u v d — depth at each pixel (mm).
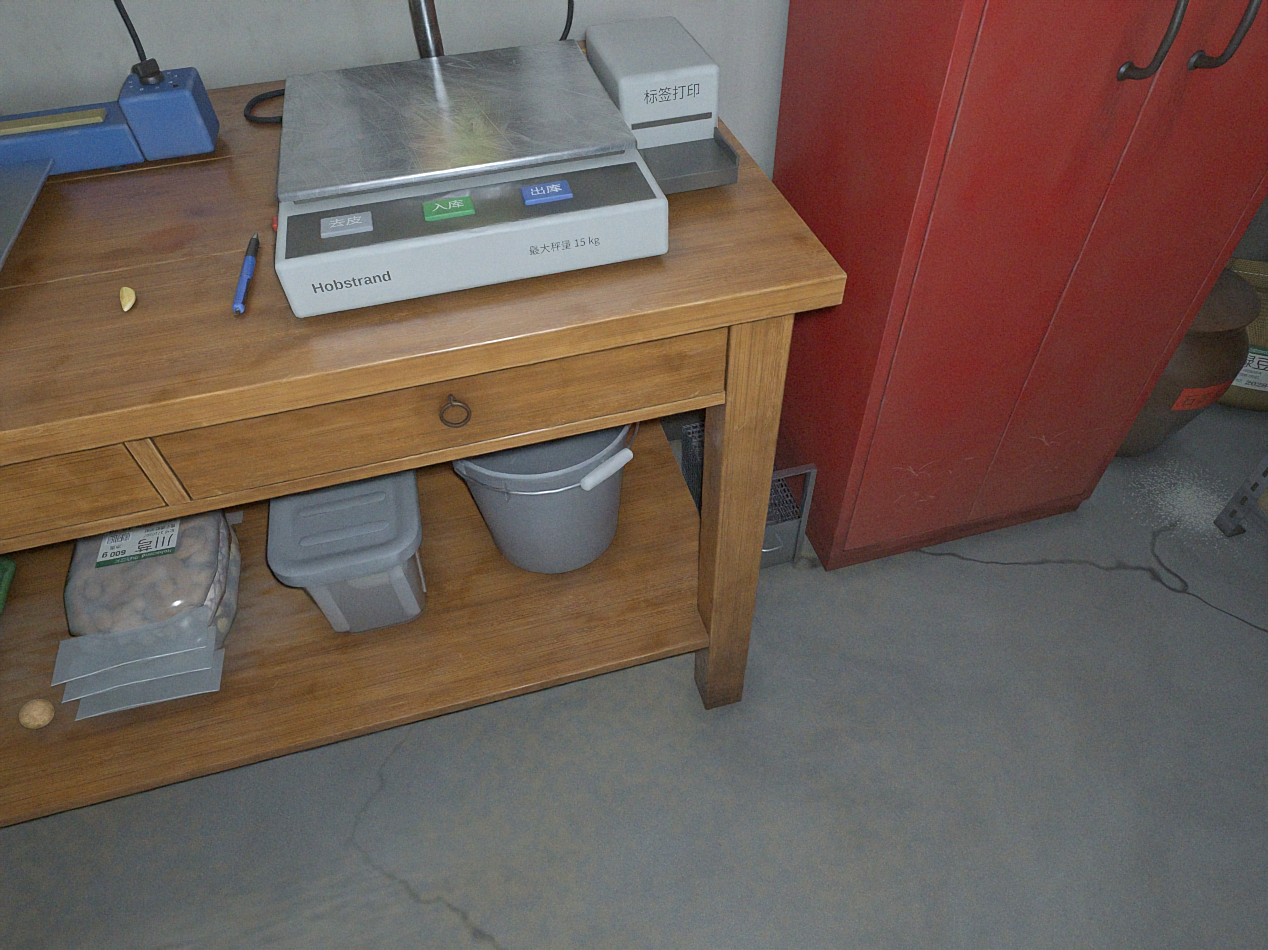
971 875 1149
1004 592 1472
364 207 690
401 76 848
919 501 1413
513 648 1174
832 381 1292
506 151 720
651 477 1397
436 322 680
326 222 667
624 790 1248
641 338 699
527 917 1131
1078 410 1342
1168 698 1321
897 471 1332
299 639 1197
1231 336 1463
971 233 1009
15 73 993
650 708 1340
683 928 1115
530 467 1370
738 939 1104
